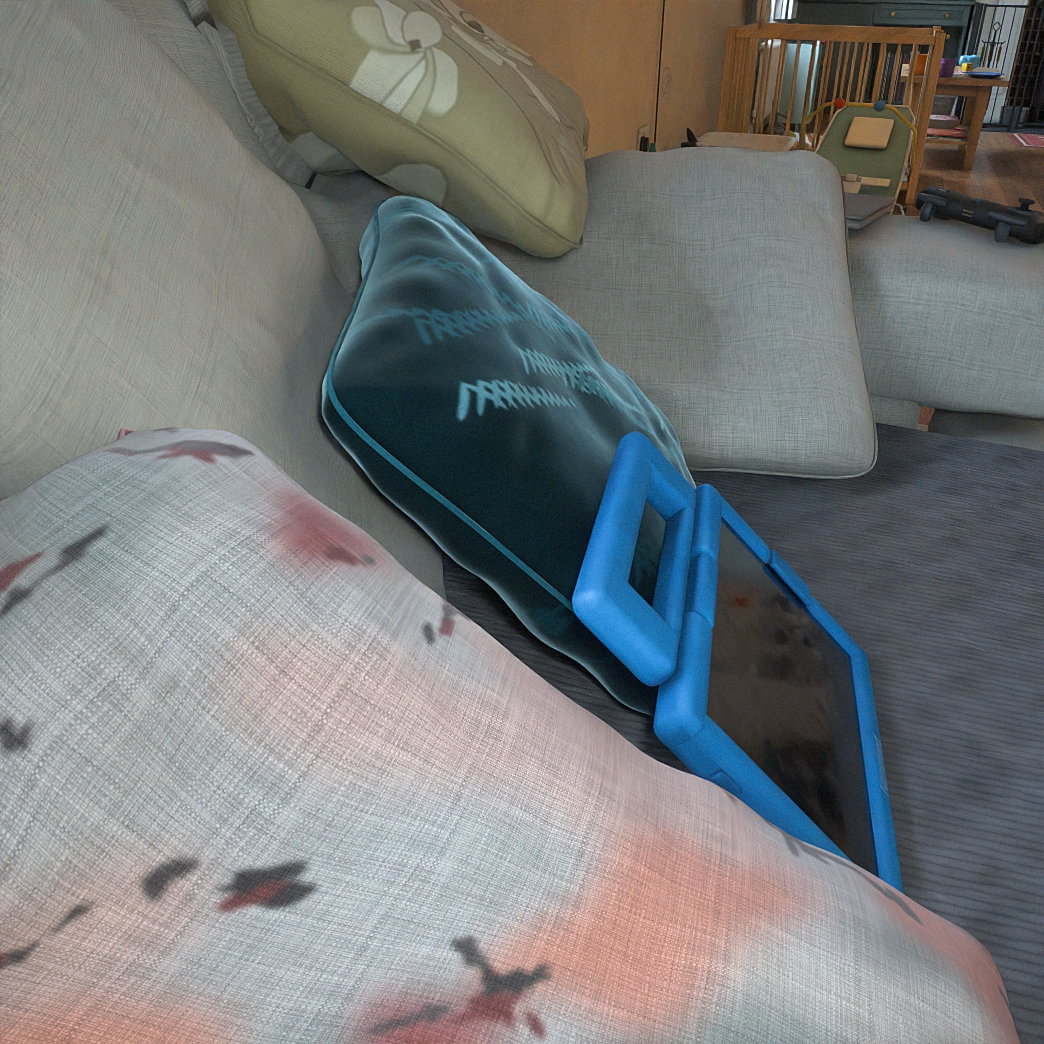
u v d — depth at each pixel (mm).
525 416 553
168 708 324
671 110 3989
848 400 929
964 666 723
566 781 355
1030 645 750
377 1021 273
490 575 551
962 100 6881
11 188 398
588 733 386
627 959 314
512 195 763
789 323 970
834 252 1031
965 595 806
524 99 796
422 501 517
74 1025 256
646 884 336
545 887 325
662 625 491
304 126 758
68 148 438
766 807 470
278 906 302
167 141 509
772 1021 307
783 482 971
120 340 426
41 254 399
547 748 363
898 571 835
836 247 1039
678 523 597
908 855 565
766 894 354
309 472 533
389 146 758
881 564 844
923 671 716
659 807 371
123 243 452
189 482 356
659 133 3849
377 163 780
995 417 1232
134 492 348
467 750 353
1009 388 1098
